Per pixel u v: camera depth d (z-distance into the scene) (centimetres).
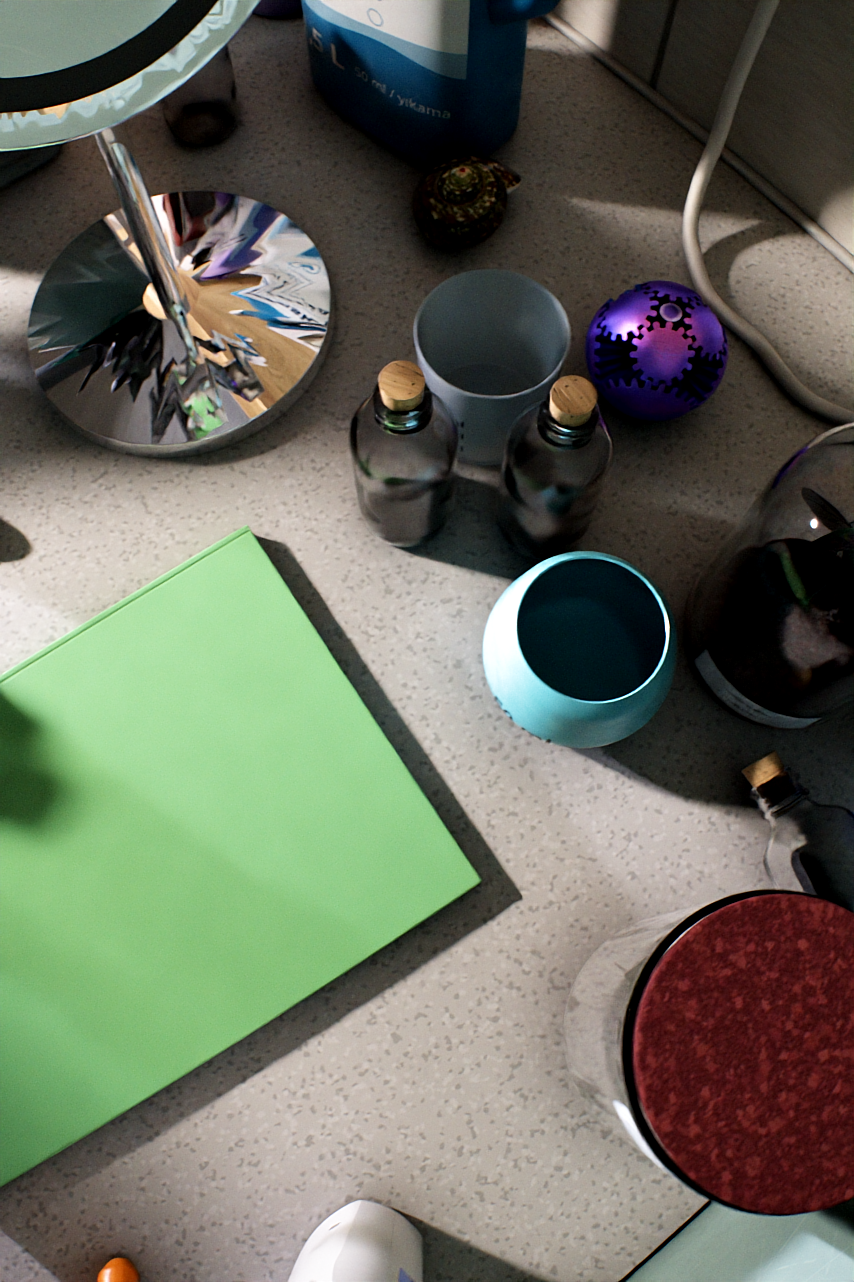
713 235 45.4
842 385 42.7
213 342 41.5
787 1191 20.7
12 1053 33.1
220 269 42.6
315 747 36.7
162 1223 32.2
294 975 34.1
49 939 34.4
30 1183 32.5
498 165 43.6
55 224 46.0
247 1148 33.0
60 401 41.4
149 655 37.9
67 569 40.1
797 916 23.0
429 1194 32.5
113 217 44.5
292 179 46.6
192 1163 32.9
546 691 32.5
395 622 39.3
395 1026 34.4
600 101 48.2
